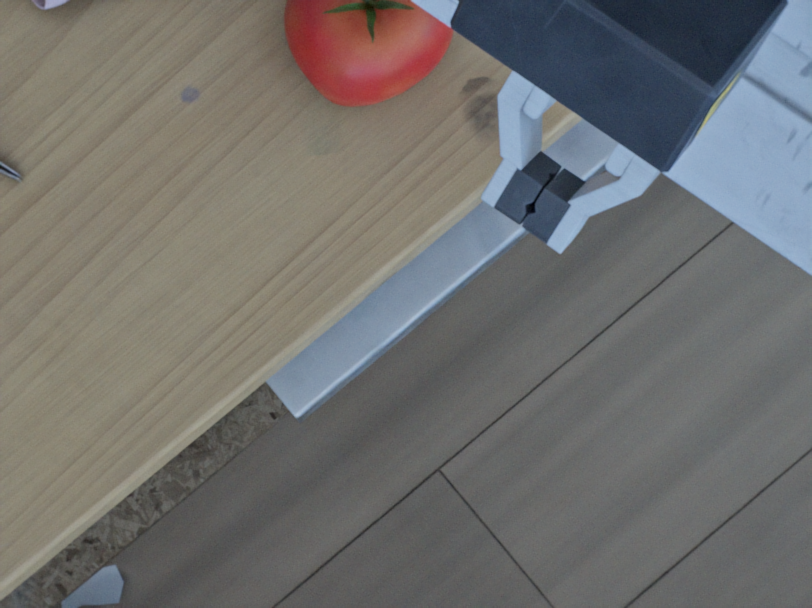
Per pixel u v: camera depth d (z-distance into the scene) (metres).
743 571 1.652
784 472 1.662
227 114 0.800
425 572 1.652
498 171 0.620
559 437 1.664
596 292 1.678
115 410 0.787
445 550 1.654
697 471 1.661
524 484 1.660
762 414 1.666
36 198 0.797
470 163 0.798
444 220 0.796
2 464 0.785
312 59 0.756
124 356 0.790
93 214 0.796
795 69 0.563
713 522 1.656
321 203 0.796
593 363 1.671
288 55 0.803
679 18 0.493
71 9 0.805
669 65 0.484
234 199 0.797
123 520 1.459
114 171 0.798
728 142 0.576
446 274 0.890
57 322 0.791
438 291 0.889
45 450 0.786
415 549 1.654
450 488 1.660
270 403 1.468
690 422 1.666
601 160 0.896
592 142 0.896
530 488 1.660
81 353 0.790
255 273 0.793
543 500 1.659
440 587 1.651
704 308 1.676
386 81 0.759
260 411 1.467
